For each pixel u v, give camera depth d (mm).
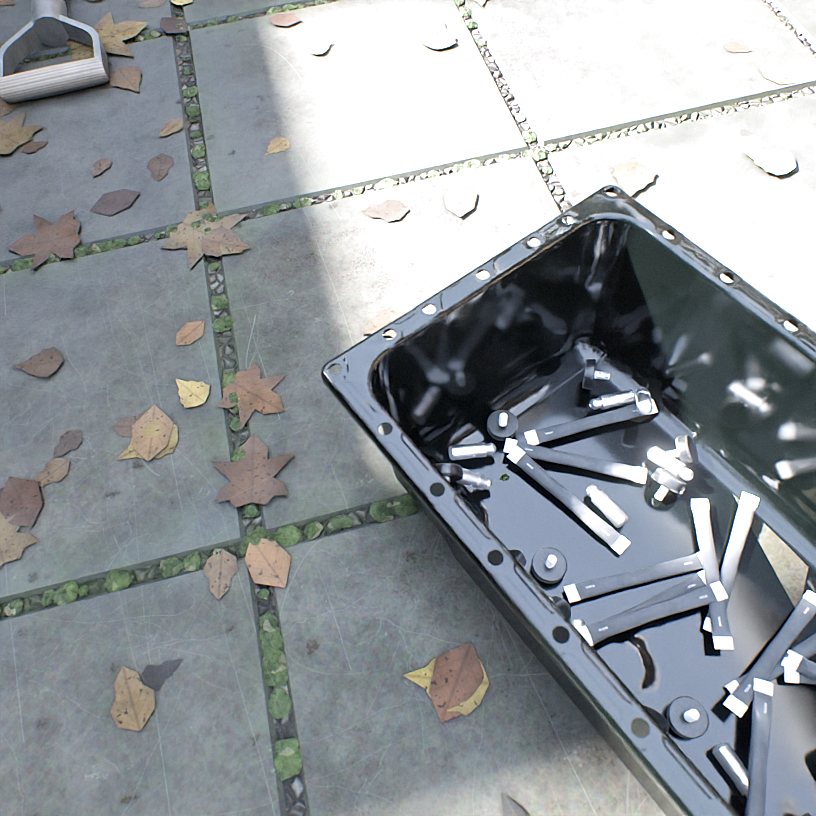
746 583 515
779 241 680
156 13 949
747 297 466
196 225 737
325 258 707
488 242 703
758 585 514
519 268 496
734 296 469
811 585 511
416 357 489
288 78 859
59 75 849
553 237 504
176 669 511
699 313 503
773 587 513
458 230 714
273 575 541
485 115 801
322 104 830
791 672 475
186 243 726
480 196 736
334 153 784
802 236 681
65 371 654
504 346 555
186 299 690
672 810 407
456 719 482
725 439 555
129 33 920
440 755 471
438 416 563
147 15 948
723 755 448
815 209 698
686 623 504
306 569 544
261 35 909
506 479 569
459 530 397
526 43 865
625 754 425
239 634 521
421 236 713
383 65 861
